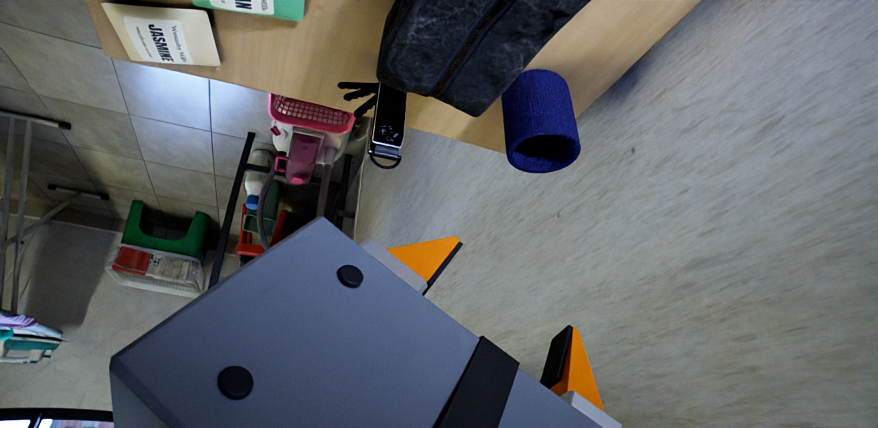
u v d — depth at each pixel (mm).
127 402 62
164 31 332
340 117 1610
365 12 349
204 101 1631
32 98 1541
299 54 389
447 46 279
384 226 1297
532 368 485
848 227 211
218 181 2194
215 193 2308
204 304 76
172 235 2730
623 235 396
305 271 95
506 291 576
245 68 400
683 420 288
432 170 972
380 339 93
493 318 593
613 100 443
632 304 367
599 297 409
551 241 504
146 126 1749
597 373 387
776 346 237
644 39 368
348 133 1659
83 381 2139
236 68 399
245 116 1731
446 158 901
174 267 2281
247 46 375
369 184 1668
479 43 280
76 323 2243
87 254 2426
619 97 434
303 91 435
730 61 307
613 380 366
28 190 2240
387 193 1346
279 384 73
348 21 357
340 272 99
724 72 312
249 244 2331
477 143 520
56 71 1415
